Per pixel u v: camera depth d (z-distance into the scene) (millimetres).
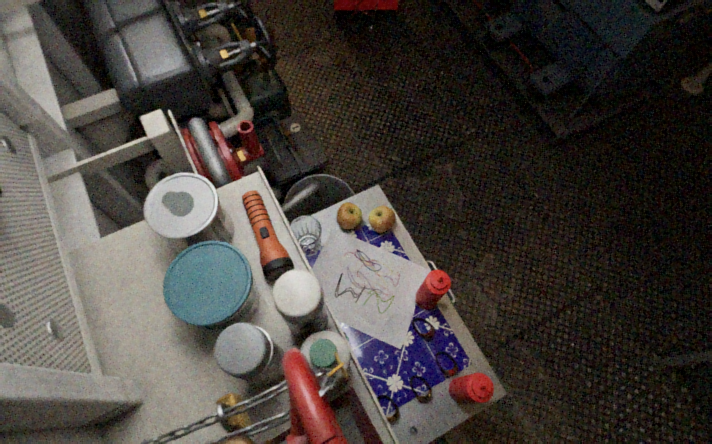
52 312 605
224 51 1125
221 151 981
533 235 2105
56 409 480
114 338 694
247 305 656
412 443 941
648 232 2129
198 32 2064
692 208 2189
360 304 1058
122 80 1017
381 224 1077
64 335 608
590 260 2061
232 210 790
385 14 2572
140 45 1044
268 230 734
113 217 1138
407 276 1090
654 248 2095
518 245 2082
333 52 2543
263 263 705
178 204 663
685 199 2209
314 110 2370
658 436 1761
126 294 723
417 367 1003
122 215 1150
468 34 2471
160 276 737
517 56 2490
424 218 2126
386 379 990
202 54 1076
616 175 2256
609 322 1944
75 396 493
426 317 1050
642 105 2389
